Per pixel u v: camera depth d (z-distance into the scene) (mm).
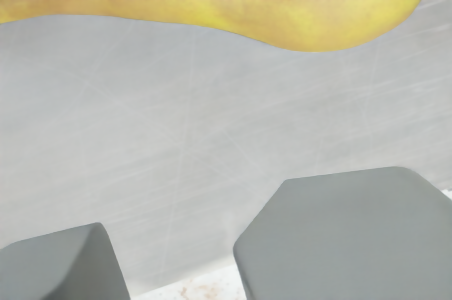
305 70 394
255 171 400
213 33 384
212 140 394
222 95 390
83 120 383
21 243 154
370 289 109
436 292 106
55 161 385
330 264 117
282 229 131
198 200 399
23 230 389
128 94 384
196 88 388
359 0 327
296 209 137
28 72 375
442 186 416
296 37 336
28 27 371
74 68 378
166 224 399
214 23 341
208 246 404
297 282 115
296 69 393
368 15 331
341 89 398
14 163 382
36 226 390
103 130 385
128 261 400
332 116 400
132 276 402
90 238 149
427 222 123
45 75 376
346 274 114
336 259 118
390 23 341
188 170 395
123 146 388
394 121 405
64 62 376
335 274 114
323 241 124
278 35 338
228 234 404
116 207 394
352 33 336
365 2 328
